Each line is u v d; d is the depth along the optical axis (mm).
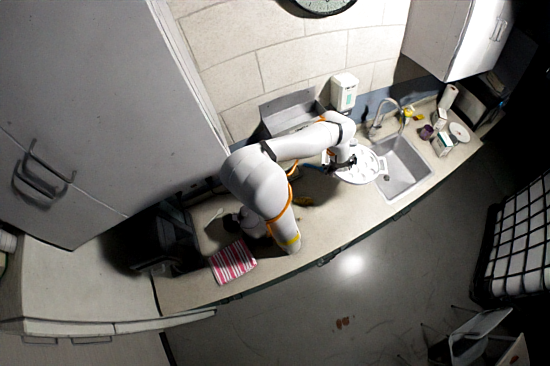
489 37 464
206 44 515
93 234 494
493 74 1065
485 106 977
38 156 218
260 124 911
